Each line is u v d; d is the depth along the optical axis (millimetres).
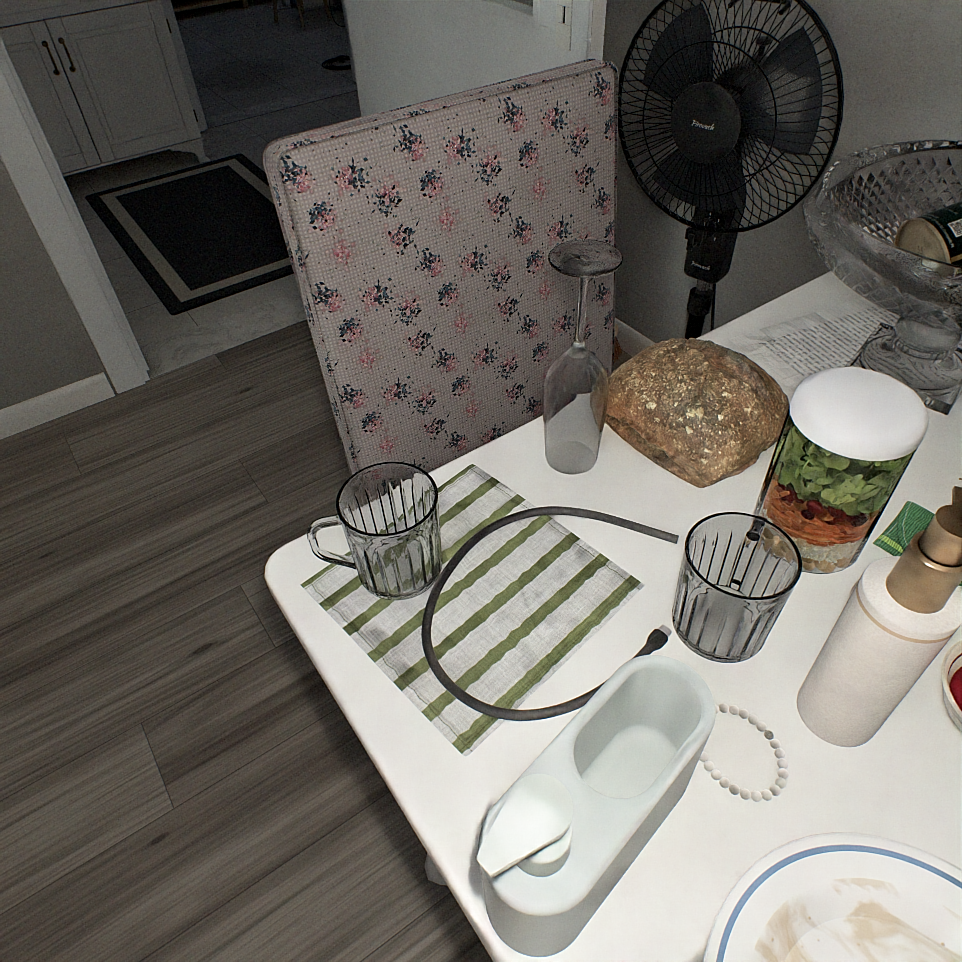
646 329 2020
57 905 1147
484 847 326
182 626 1507
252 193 2976
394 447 1048
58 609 1551
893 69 1217
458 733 523
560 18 1295
